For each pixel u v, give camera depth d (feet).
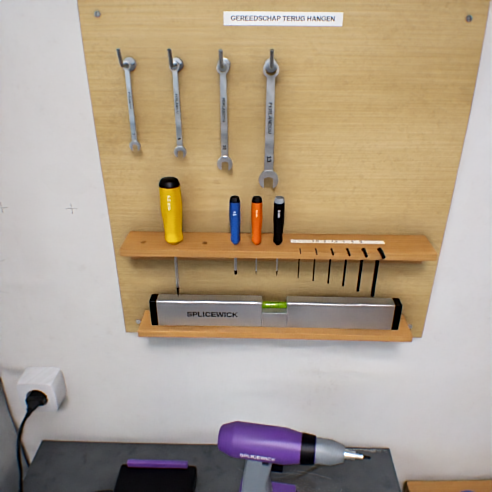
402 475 3.352
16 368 2.973
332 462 2.328
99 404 3.099
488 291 2.624
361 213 2.372
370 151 2.224
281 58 2.045
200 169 2.285
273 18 1.973
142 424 3.175
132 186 2.336
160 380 2.991
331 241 2.348
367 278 2.548
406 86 2.086
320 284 2.574
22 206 2.455
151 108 2.158
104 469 2.977
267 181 2.305
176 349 2.873
